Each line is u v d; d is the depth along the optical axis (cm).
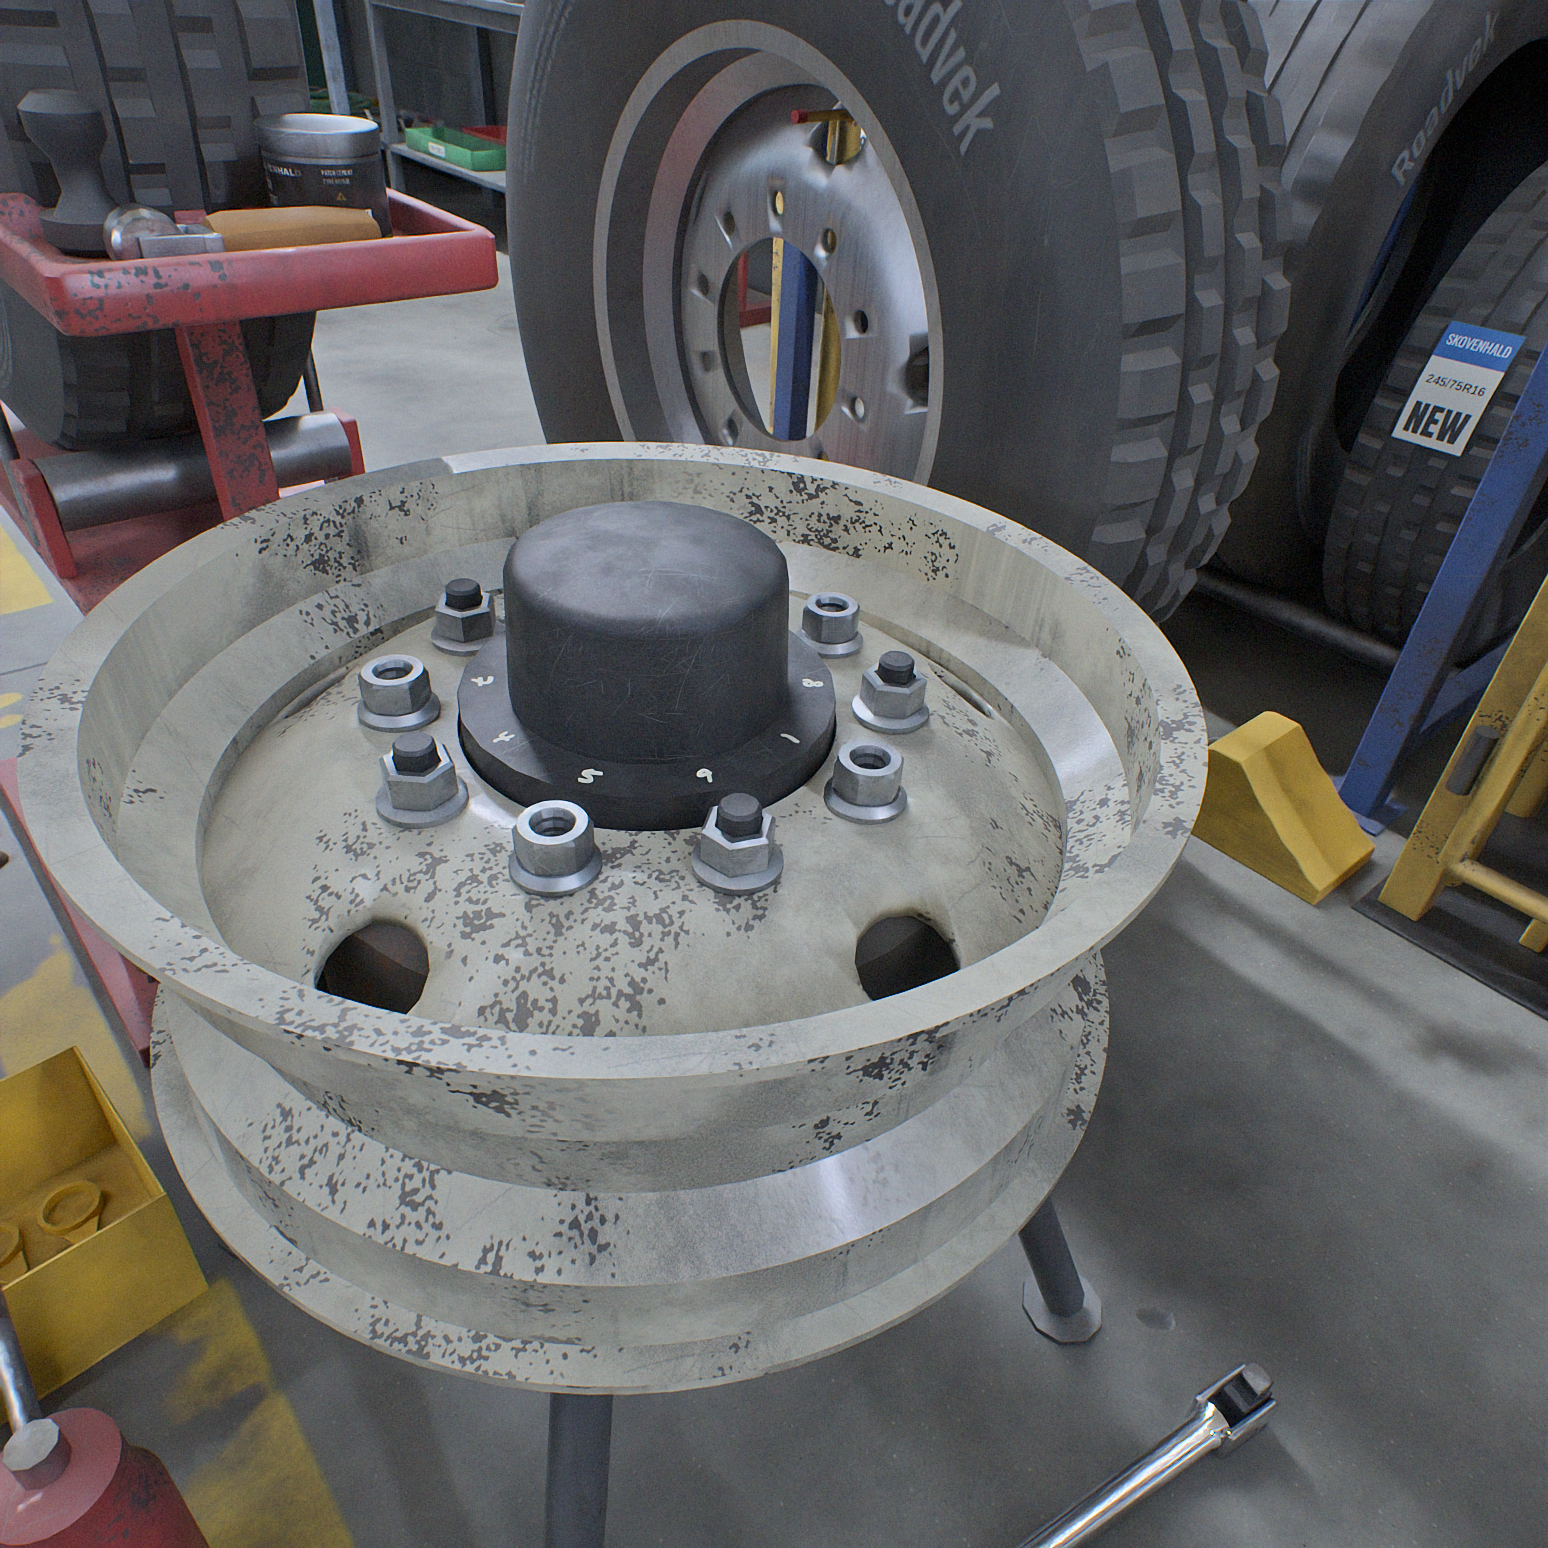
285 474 101.7
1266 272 99.3
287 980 42.1
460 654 69.6
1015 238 92.3
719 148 131.3
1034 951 45.1
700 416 153.0
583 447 85.8
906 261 113.6
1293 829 145.9
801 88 119.8
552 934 51.6
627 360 149.2
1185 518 106.3
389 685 61.6
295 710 72.6
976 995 42.9
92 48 69.2
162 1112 61.9
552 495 85.5
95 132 67.3
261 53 74.1
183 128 74.3
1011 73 87.8
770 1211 51.7
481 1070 38.7
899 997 42.9
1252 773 145.4
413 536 81.4
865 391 121.5
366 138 72.0
